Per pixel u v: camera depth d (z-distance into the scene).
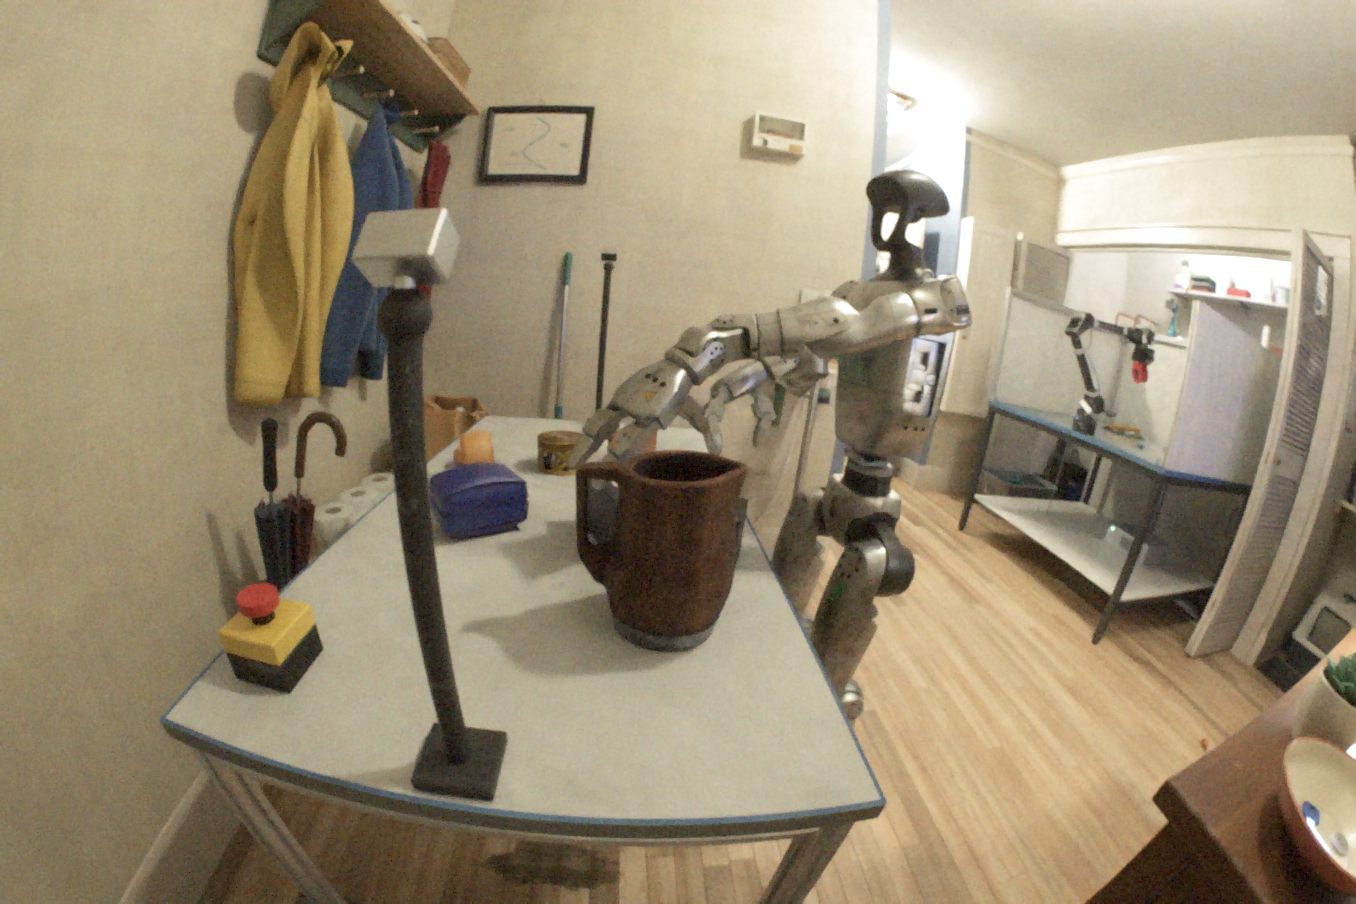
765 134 1.501
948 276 0.578
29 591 0.279
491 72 1.379
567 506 0.776
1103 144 1.974
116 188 0.352
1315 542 1.047
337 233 0.853
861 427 0.763
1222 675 1.237
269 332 0.775
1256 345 1.137
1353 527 1.005
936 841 0.859
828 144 1.562
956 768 1.069
